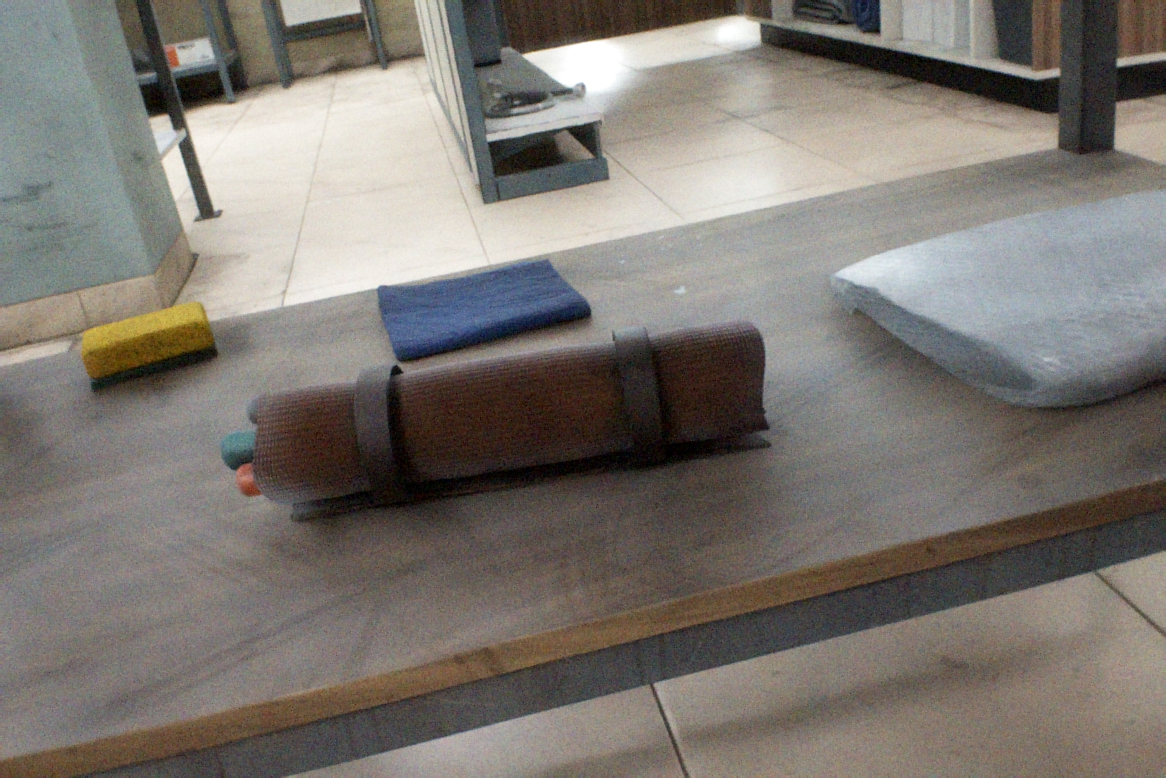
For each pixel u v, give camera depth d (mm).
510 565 497
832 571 464
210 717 432
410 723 460
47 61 1763
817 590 467
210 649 473
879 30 3175
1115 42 934
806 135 2526
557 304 783
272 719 439
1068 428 533
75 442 717
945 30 2724
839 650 848
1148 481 479
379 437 522
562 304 782
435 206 2460
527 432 530
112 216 1896
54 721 441
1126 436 517
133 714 438
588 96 3559
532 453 538
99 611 516
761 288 784
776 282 791
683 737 787
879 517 487
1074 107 966
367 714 453
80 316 1961
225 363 815
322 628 474
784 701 805
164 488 631
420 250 2133
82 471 672
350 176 2937
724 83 3370
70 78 1783
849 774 731
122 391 794
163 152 2340
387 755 818
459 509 553
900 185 972
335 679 440
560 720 823
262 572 526
